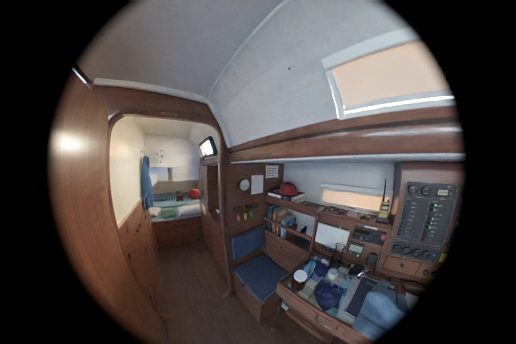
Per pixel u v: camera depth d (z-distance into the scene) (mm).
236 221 1004
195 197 2588
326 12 142
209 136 1184
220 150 886
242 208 1028
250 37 298
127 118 701
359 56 169
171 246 1606
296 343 377
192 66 440
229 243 958
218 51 370
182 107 685
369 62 166
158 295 679
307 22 191
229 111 735
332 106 314
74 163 157
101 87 303
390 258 365
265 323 602
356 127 256
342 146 298
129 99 447
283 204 1012
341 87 256
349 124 274
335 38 187
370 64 167
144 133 1304
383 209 496
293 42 263
